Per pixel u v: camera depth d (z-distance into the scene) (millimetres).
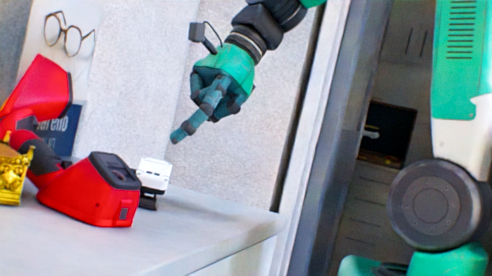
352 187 4920
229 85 1077
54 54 1221
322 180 2035
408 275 978
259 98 1967
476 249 1001
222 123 1992
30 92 1058
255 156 1967
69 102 1101
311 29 1948
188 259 834
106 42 1573
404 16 5070
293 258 2050
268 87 1962
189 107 2015
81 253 726
